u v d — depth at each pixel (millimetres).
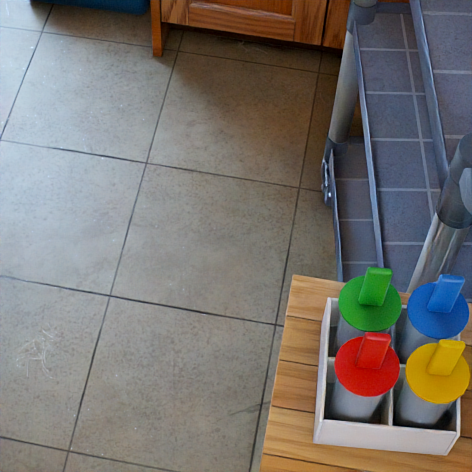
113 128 2053
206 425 1717
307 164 2019
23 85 2108
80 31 2195
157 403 1736
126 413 1724
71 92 2101
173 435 1705
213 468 1676
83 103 2086
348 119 1788
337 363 700
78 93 2100
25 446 1684
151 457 1683
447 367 684
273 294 1858
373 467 754
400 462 757
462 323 720
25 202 1950
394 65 1536
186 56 2163
